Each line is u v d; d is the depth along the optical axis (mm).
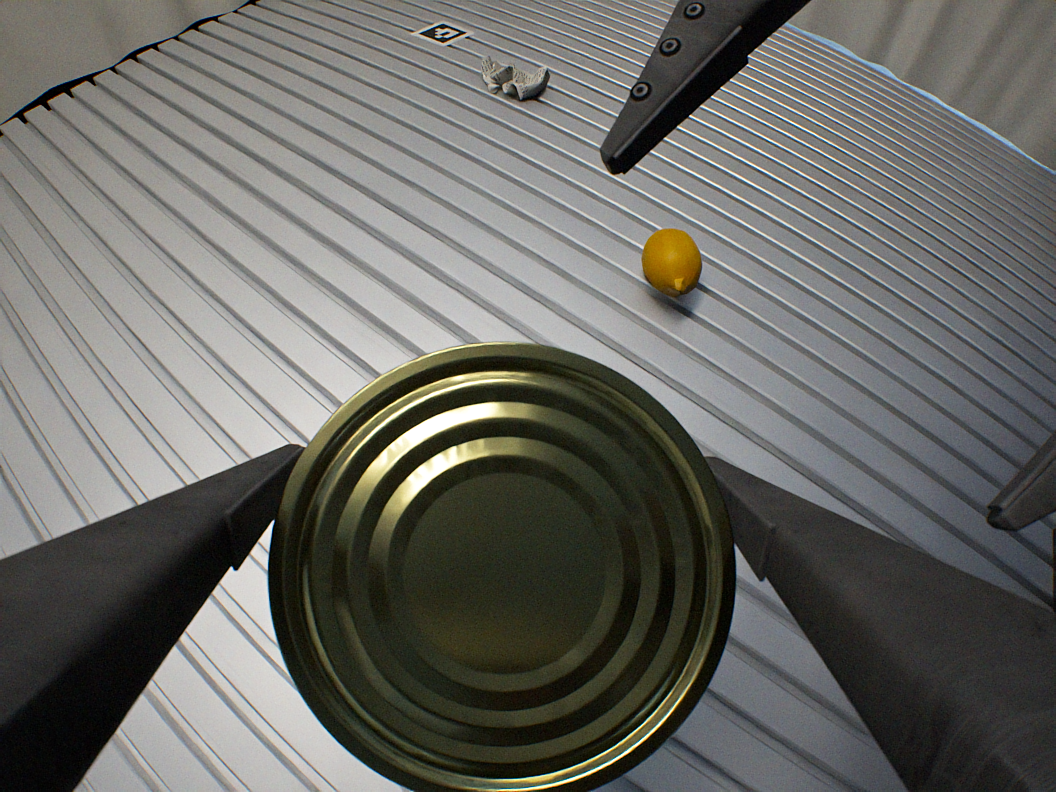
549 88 623
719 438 387
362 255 449
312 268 438
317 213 472
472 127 558
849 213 545
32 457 328
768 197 550
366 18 692
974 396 432
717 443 385
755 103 647
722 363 422
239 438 355
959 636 58
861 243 520
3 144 513
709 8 107
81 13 542
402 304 425
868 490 375
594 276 458
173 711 272
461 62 633
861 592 72
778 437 392
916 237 539
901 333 460
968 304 494
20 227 443
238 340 395
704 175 549
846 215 542
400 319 418
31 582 58
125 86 582
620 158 114
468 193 500
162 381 385
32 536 300
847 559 81
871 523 361
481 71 609
